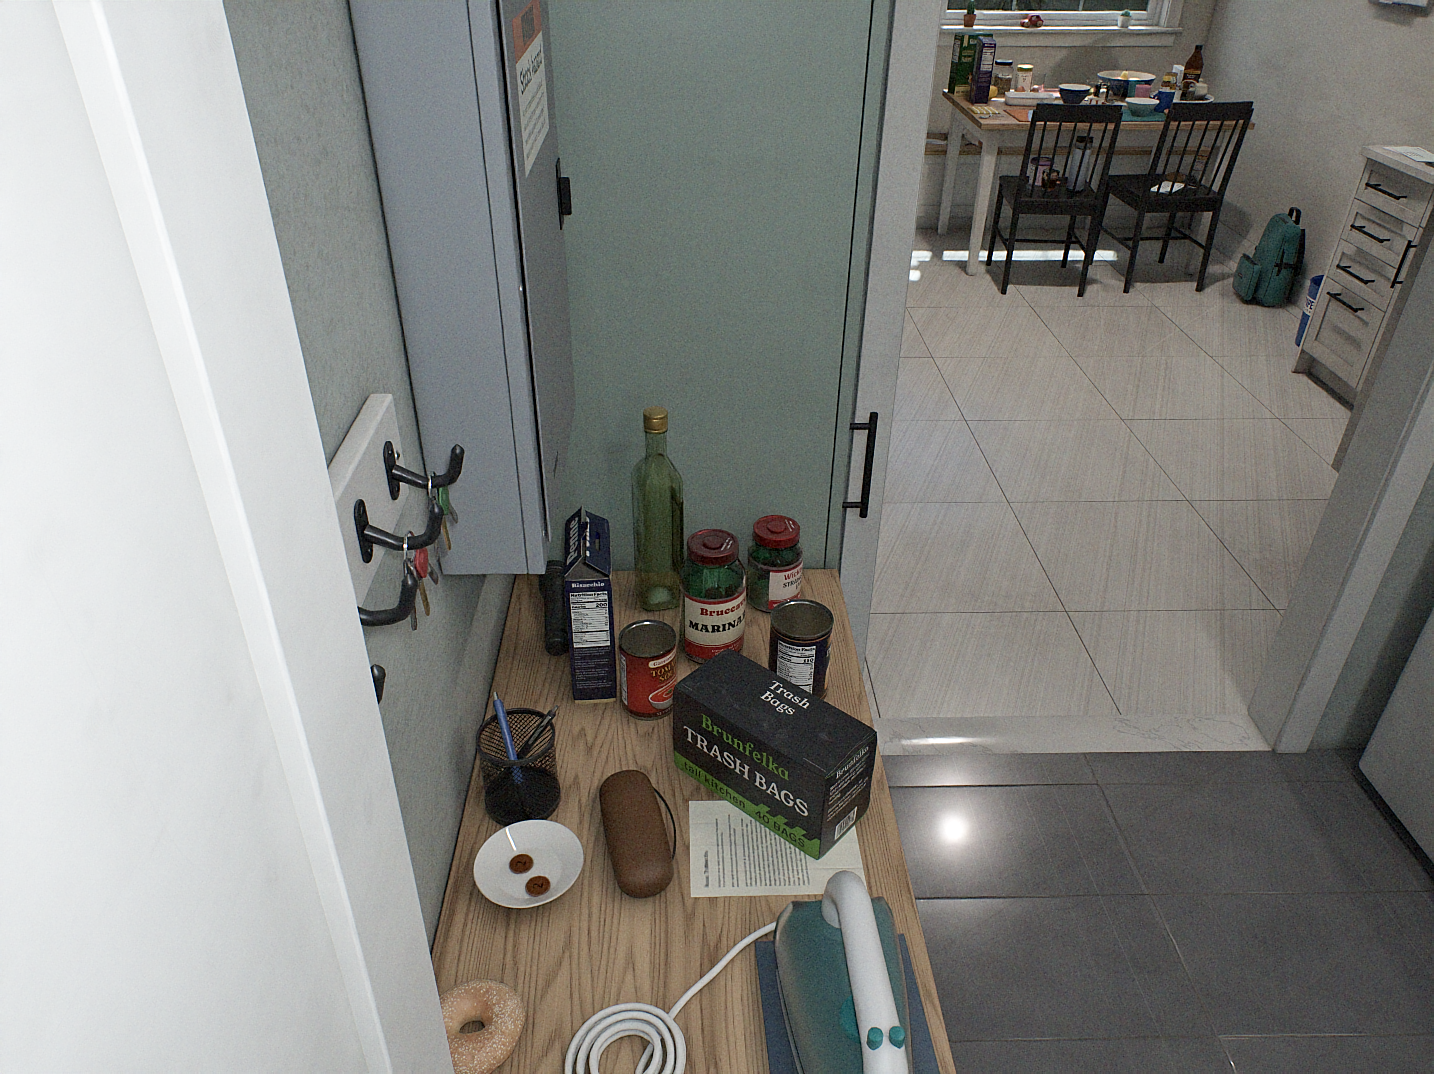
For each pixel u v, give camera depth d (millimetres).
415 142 818
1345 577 2245
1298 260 4960
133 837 219
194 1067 247
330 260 722
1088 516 3406
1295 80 5108
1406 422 2051
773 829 1113
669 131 1203
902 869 1080
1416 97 4295
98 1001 206
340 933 340
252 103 595
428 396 933
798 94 1187
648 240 1269
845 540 2126
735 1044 919
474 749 1209
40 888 188
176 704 237
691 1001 952
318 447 307
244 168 258
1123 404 4123
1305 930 2096
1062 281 5335
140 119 209
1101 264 5570
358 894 343
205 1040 252
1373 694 2437
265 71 614
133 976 219
